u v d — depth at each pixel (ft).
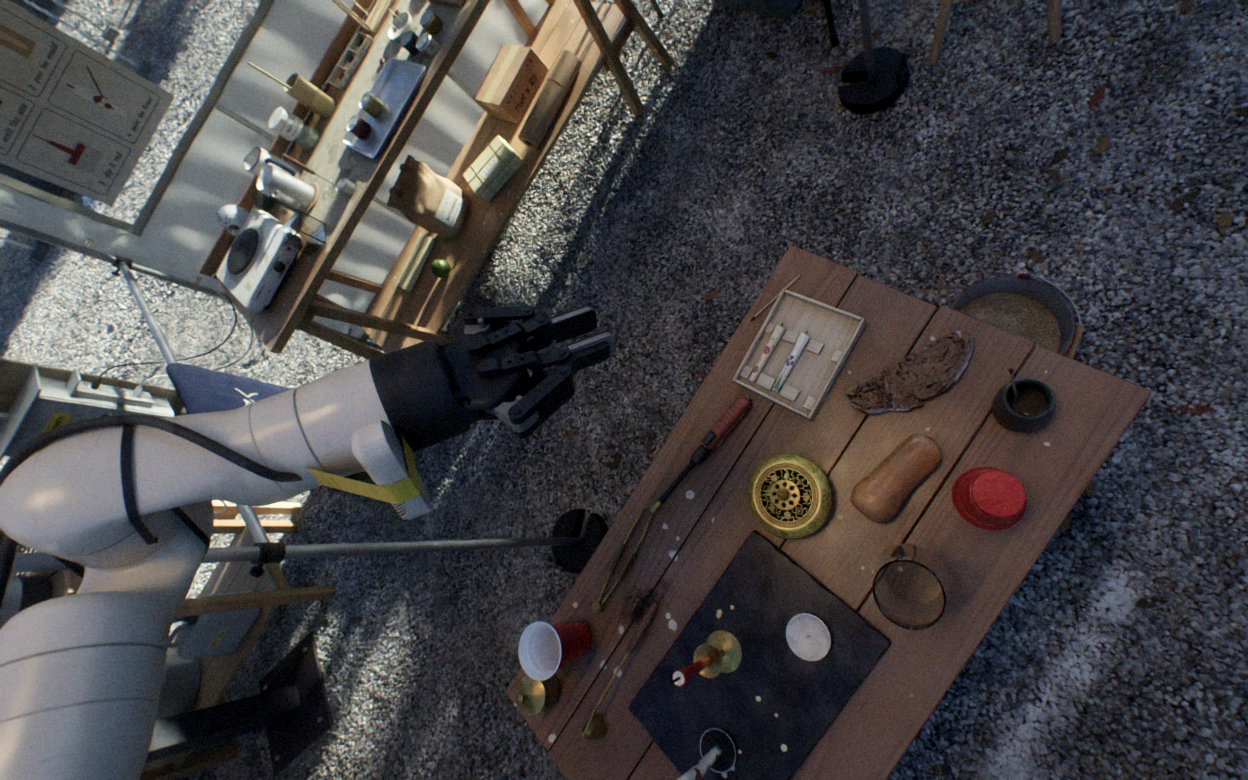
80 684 0.838
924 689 2.102
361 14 5.858
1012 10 5.146
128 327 14.025
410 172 6.203
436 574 6.831
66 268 18.056
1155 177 4.277
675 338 6.033
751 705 2.349
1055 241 4.498
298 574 8.181
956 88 5.222
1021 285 3.939
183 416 1.096
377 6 5.784
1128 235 4.254
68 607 0.884
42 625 0.859
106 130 5.069
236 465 1.056
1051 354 2.183
